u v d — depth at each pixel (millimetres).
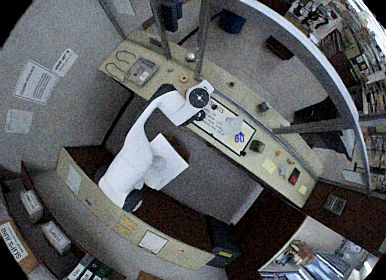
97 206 885
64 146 911
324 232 2116
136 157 334
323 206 698
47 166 710
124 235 901
